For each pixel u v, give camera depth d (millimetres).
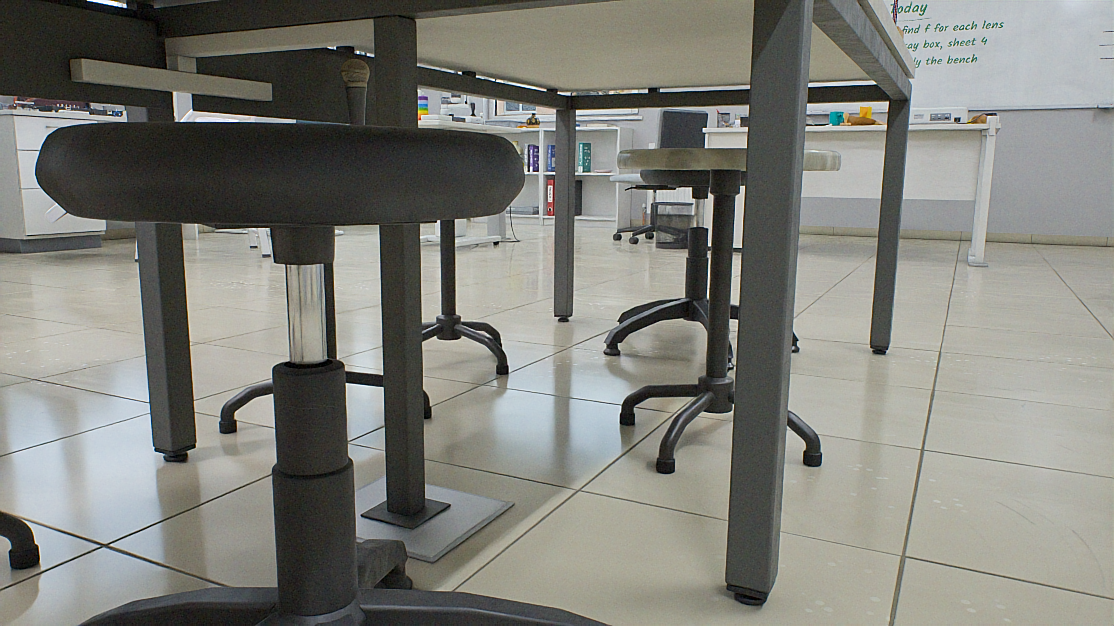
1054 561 1024
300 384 597
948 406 1708
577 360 2093
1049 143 5749
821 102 2174
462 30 1444
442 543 1048
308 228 582
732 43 1559
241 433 1489
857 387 1853
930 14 5950
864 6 1205
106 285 3343
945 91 5980
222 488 1232
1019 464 1373
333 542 622
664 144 5275
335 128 456
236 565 994
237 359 2067
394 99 1025
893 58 1602
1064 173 5735
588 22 1355
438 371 1964
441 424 1554
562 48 1643
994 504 1200
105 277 3585
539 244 5419
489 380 1884
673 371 1986
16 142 4409
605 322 2626
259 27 1109
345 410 628
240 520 1121
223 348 2192
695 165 1218
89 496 1198
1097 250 5380
